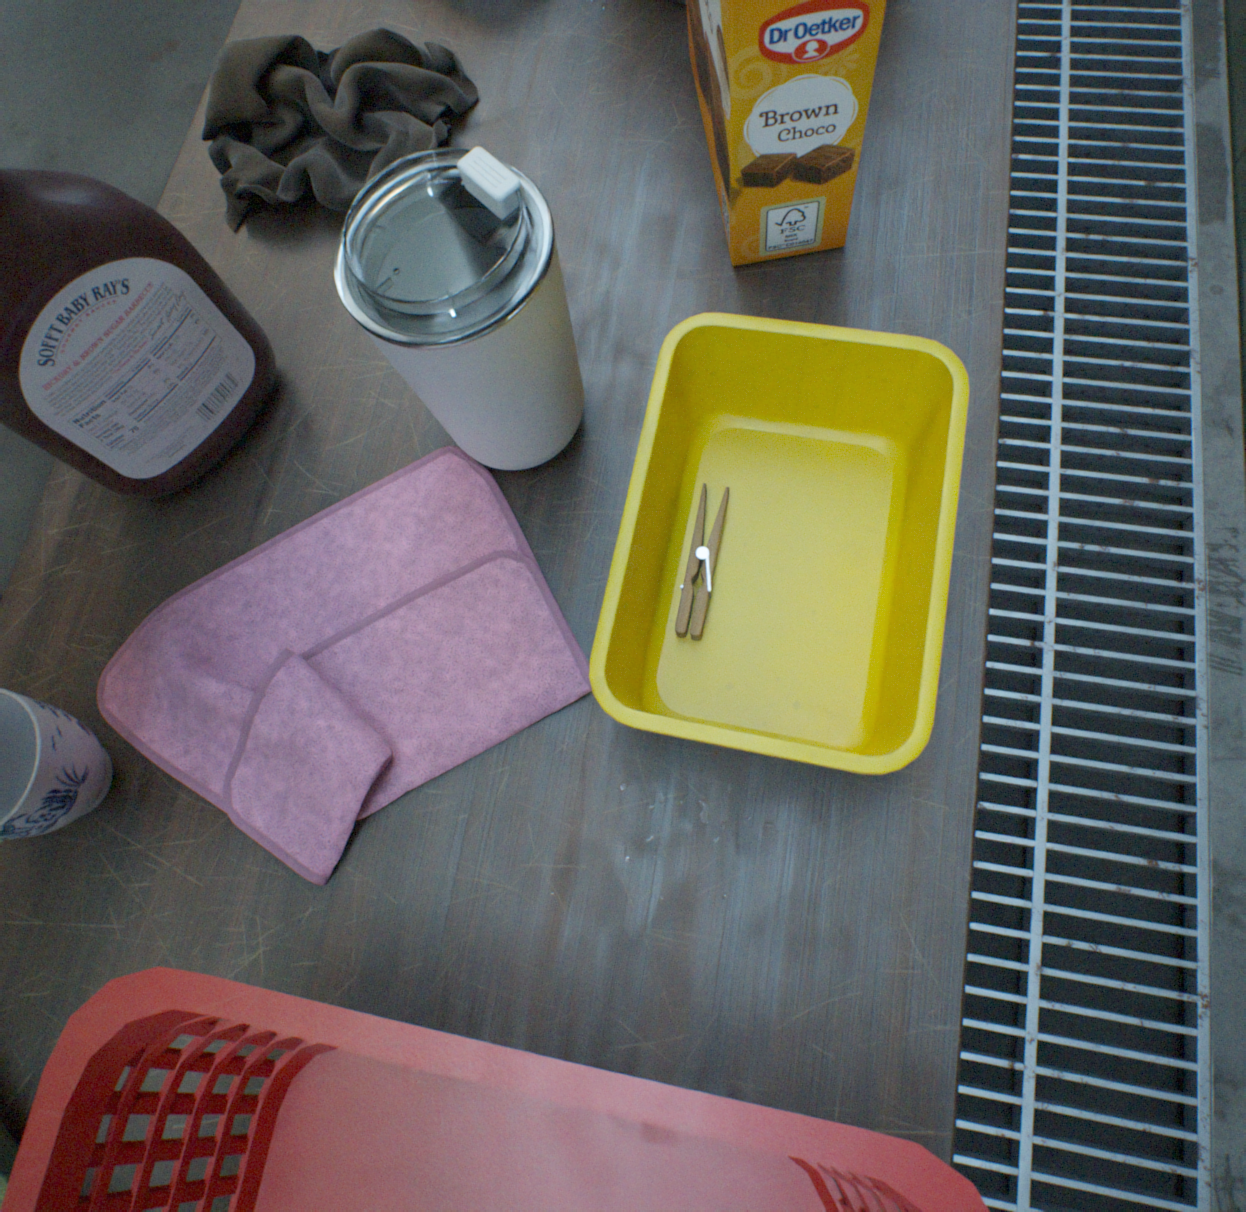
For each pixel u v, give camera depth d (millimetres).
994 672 1054
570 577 425
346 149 523
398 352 327
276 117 514
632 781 392
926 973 354
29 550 467
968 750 379
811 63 352
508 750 403
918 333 444
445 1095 356
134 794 417
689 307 464
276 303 498
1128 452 1157
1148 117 1257
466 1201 343
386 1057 265
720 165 444
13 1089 381
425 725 406
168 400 409
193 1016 287
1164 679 1063
